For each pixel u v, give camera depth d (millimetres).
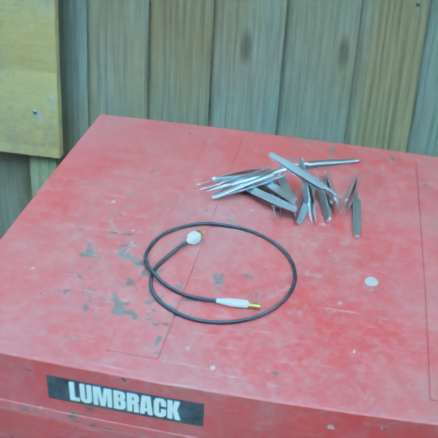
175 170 1029
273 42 1144
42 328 737
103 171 1017
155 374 691
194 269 836
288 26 1133
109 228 898
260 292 806
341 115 1184
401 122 1171
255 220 929
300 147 1109
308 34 1132
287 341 740
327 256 870
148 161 1047
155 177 1009
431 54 1112
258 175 979
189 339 736
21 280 801
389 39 1111
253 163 1057
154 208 941
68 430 740
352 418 663
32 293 783
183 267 835
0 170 1356
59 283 801
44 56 1172
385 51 1121
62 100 1261
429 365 715
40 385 715
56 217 912
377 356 726
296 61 1158
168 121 1248
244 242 887
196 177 1011
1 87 1213
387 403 671
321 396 677
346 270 848
